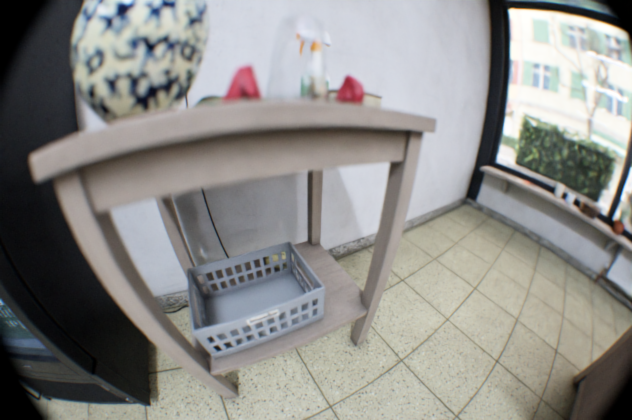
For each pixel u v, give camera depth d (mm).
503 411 286
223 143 182
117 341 300
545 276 815
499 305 714
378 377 515
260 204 735
